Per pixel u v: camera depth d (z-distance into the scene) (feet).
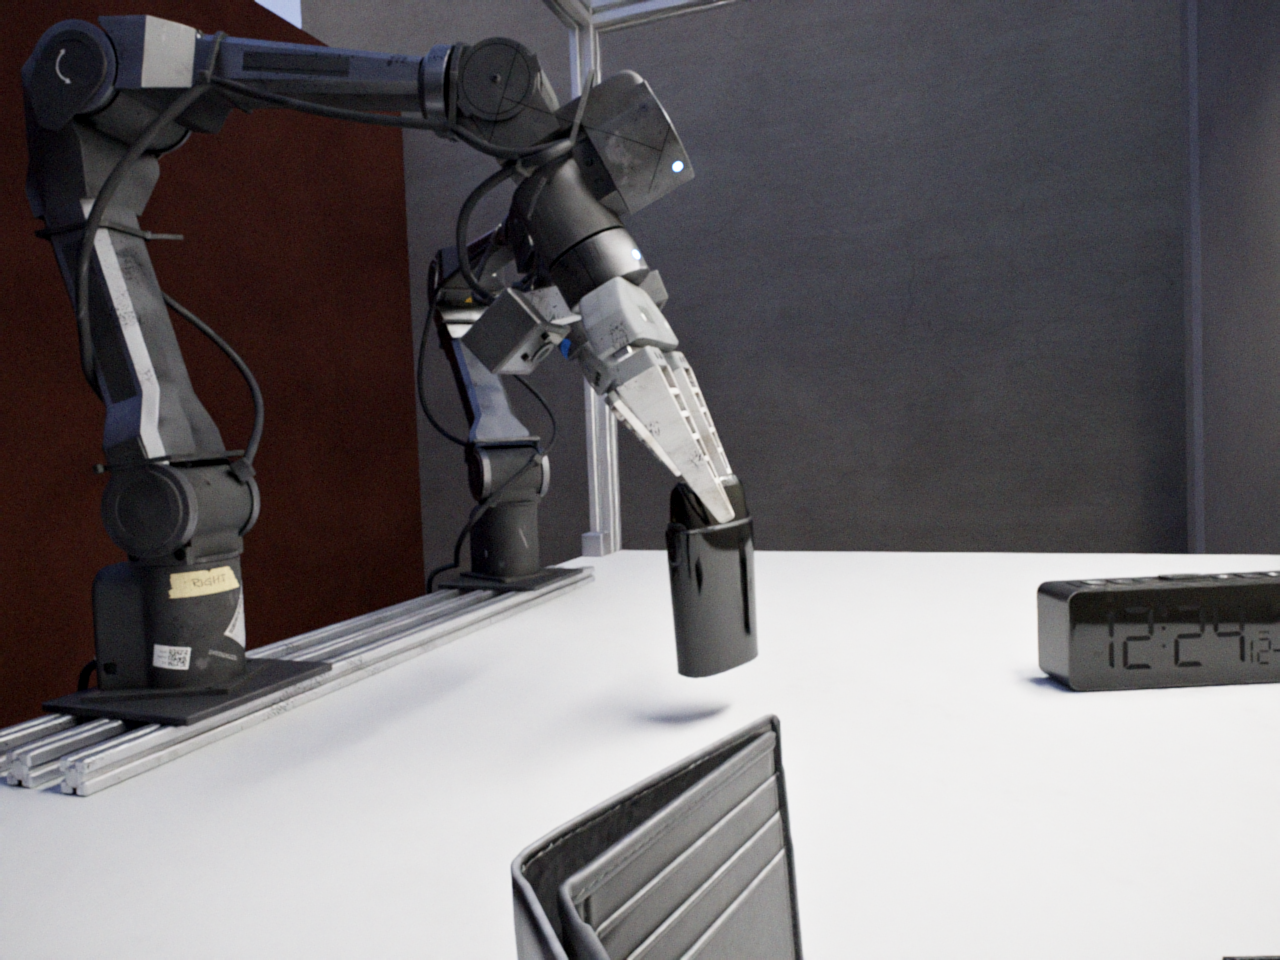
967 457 12.326
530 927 0.442
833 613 2.794
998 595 2.982
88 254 1.739
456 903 1.105
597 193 1.716
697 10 4.317
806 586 3.311
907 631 2.502
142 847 1.302
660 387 1.592
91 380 1.846
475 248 3.294
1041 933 0.989
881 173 12.540
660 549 14.042
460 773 1.547
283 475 12.433
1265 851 1.154
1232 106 5.553
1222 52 5.723
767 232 13.166
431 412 15.444
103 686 1.835
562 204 1.696
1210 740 1.560
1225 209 5.745
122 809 1.447
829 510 13.051
